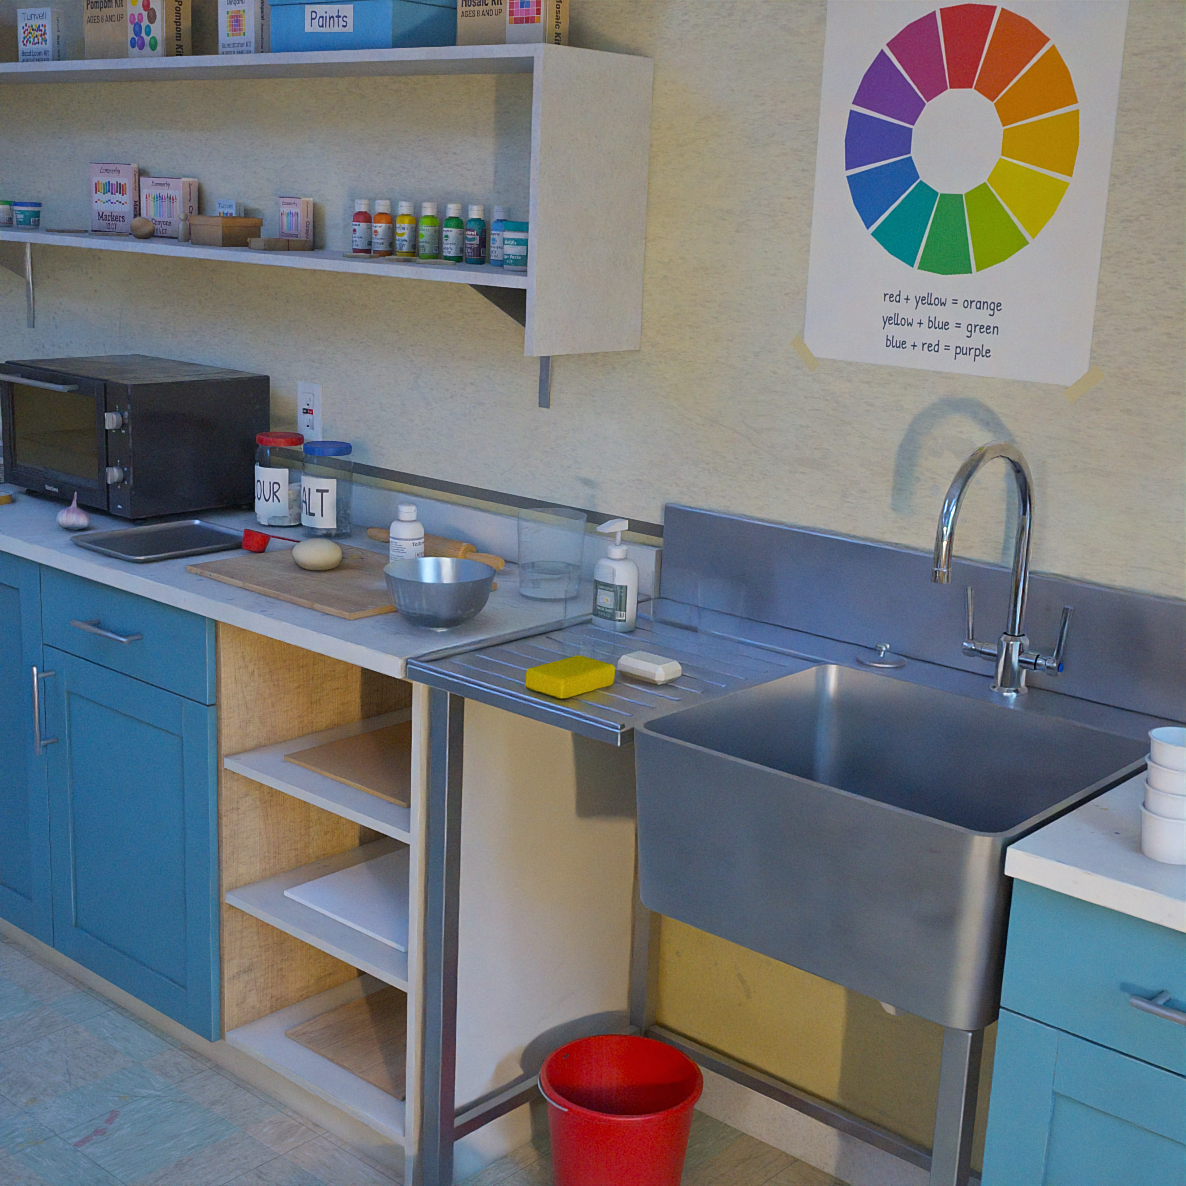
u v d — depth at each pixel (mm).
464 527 3021
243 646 2718
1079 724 2155
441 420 3069
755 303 2564
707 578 2666
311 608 2574
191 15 3381
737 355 2601
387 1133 2581
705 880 2031
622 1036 2640
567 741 2645
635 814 2820
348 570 2790
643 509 2776
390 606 2573
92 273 3757
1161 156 2115
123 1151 2691
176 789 2810
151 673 2794
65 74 3390
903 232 2373
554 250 2529
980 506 2359
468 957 2560
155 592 2710
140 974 2962
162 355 3624
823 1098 2708
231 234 3157
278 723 2805
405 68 2808
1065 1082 1751
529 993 2691
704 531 2656
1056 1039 1750
